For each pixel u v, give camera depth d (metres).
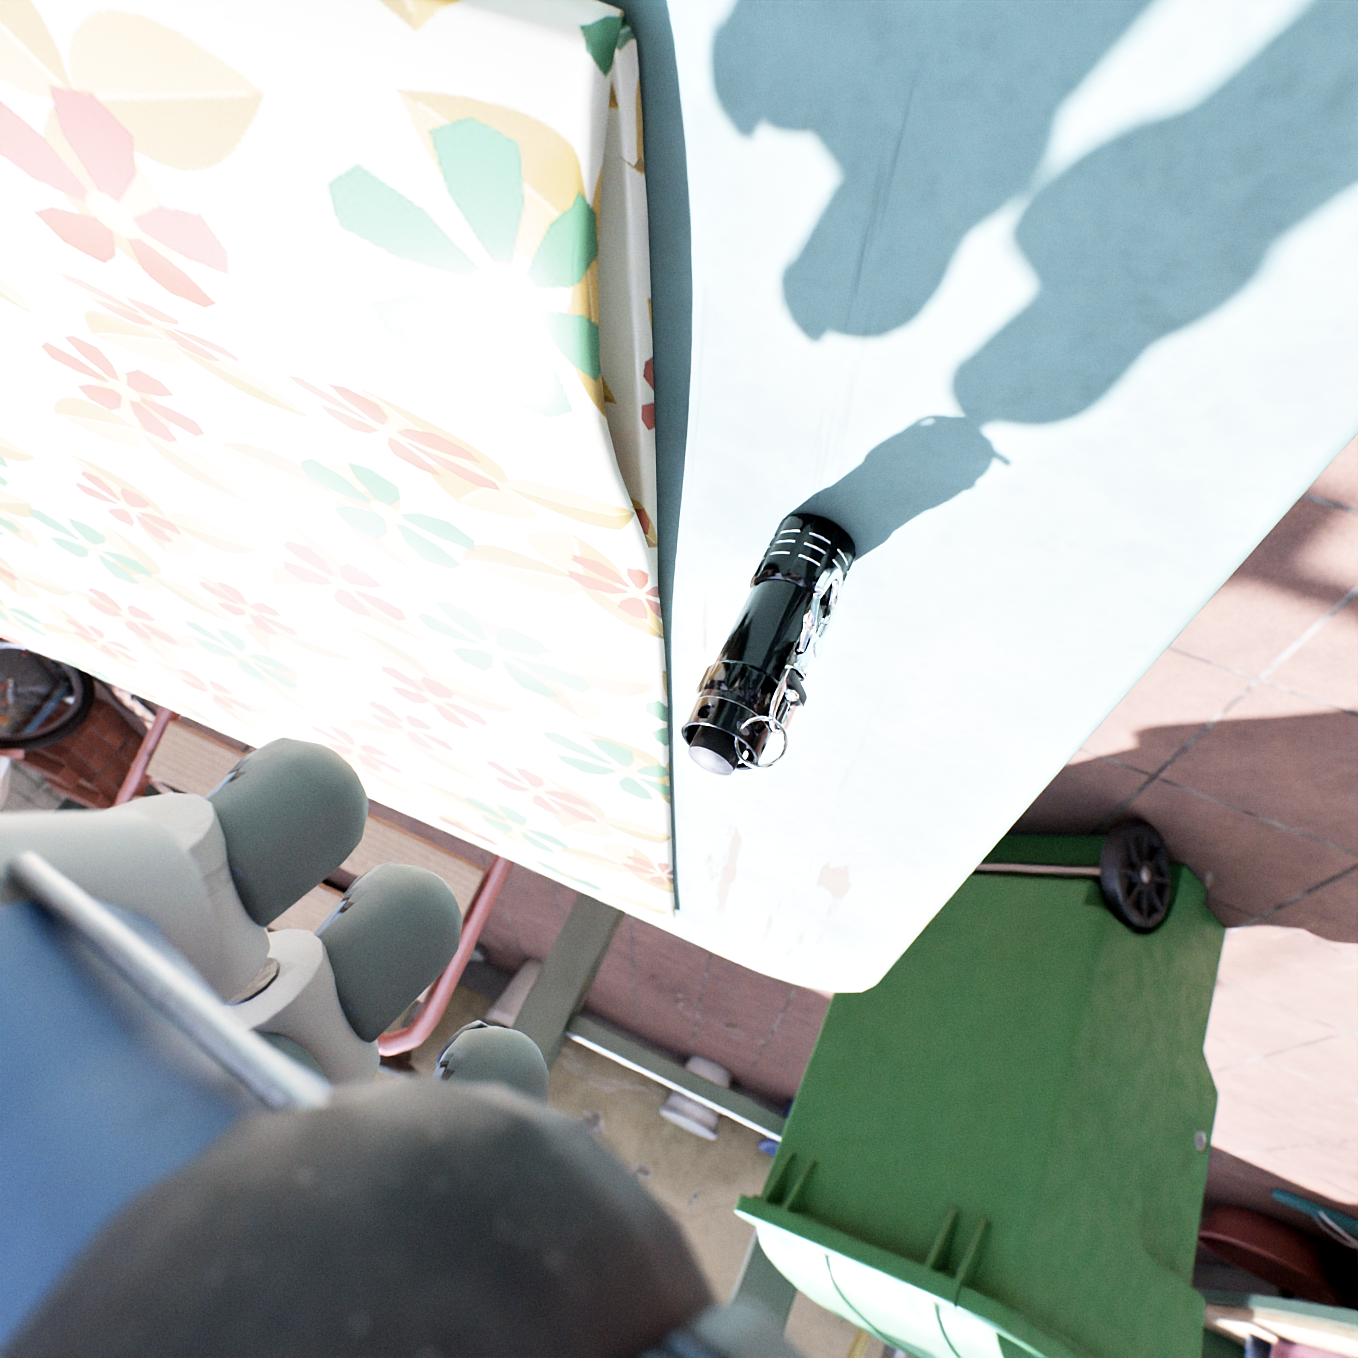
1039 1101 1.452
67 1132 0.060
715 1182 5.184
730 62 0.153
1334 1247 3.120
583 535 0.250
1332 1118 2.353
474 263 0.175
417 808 0.552
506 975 5.634
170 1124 0.060
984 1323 1.315
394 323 0.192
